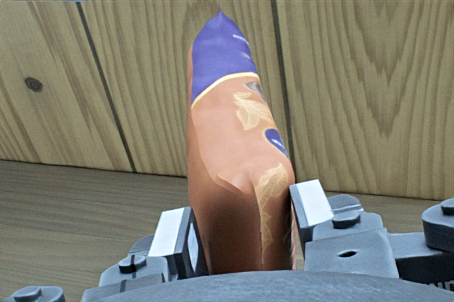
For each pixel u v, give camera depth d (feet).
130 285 0.386
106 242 2.603
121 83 2.451
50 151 2.804
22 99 2.616
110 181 2.769
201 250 0.602
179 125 2.543
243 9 2.122
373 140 2.399
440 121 2.275
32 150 2.824
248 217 0.550
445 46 2.061
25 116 2.683
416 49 2.092
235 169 0.591
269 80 2.304
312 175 2.588
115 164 2.777
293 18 2.108
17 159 2.889
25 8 2.290
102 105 2.550
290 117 2.403
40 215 2.711
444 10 1.973
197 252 0.562
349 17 2.062
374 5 2.014
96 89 2.497
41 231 2.666
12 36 2.393
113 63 2.390
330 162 2.520
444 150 2.362
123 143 2.677
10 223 2.705
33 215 2.715
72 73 2.464
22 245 2.638
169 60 2.330
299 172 2.591
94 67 2.422
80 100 2.555
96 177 2.789
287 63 2.237
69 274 2.539
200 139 0.692
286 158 0.644
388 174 2.502
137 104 2.510
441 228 0.423
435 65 2.119
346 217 0.457
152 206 2.675
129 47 2.324
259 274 0.167
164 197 2.693
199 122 0.724
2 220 2.718
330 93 2.289
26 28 2.354
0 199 2.781
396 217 2.518
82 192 2.753
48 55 2.424
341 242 0.380
